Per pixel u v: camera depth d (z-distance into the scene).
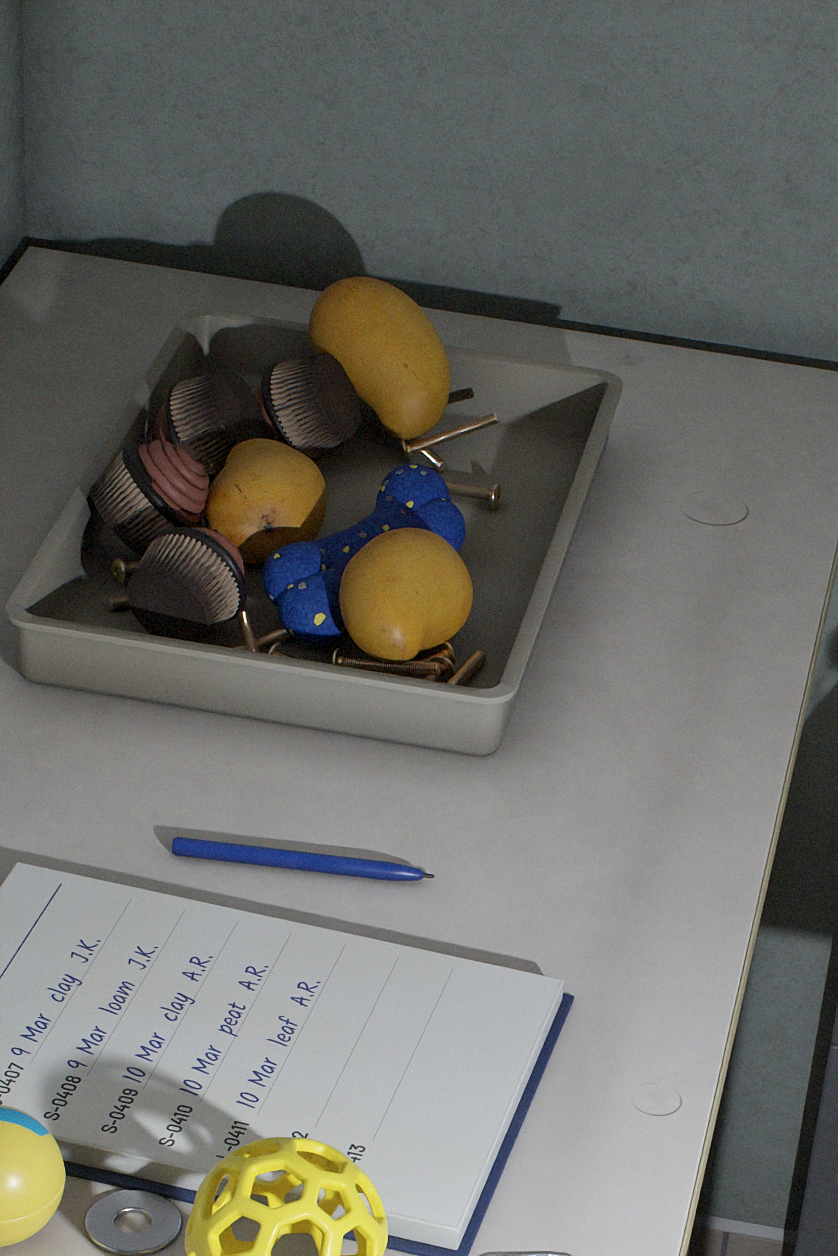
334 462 2.093
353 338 2.072
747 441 2.168
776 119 2.185
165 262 2.327
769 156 2.202
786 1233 2.778
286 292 2.282
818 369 2.257
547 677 1.923
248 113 2.247
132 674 1.854
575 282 2.282
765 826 1.822
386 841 1.781
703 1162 1.599
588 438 2.060
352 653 1.919
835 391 2.233
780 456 2.156
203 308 2.253
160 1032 1.612
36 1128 1.485
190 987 1.642
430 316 2.271
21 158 2.288
